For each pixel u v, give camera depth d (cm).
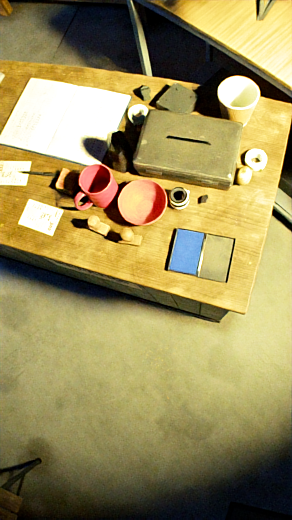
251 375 166.6
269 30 101.6
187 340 174.4
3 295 192.5
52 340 183.5
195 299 86.8
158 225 91.8
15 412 178.1
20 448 173.8
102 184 96.0
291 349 166.5
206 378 169.3
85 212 95.4
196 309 143.0
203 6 106.9
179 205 88.1
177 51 210.8
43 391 178.6
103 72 104.5
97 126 99.1
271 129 93.2
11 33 234.7
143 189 91.9
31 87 105.8
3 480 171.2
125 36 219.0
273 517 150.1
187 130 87.3
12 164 101.7
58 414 175.1
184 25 109.3
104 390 174.7
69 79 105.8
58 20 230.8
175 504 158.2
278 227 179.6
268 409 162.1
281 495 152.4
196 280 87.6
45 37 228.7
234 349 170.3
